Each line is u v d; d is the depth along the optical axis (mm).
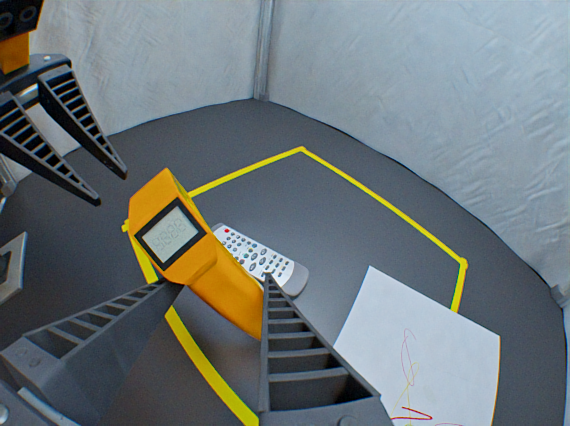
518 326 219
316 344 62
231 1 527
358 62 553
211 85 748
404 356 211
